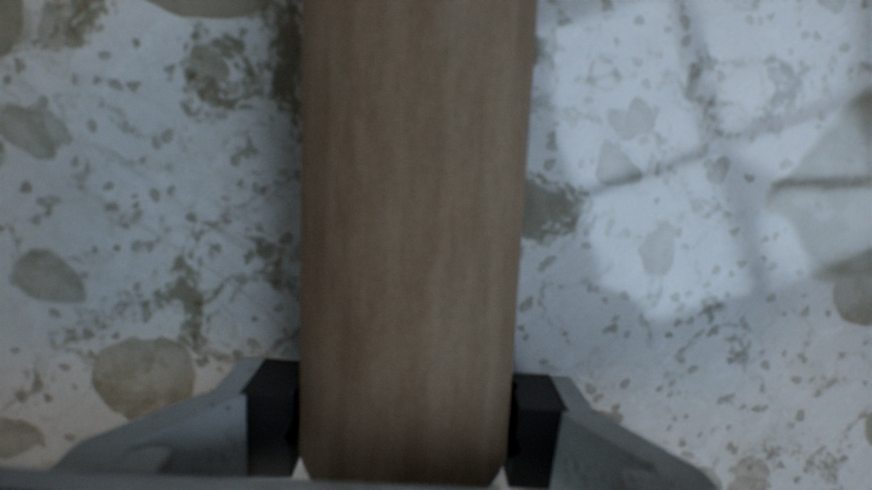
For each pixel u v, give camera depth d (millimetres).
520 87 76
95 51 101
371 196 70
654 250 117
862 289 123
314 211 76
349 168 70
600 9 108
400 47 66
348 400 75
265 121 105
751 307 121
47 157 103
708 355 122
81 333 108
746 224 118
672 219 116
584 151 112
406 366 72
